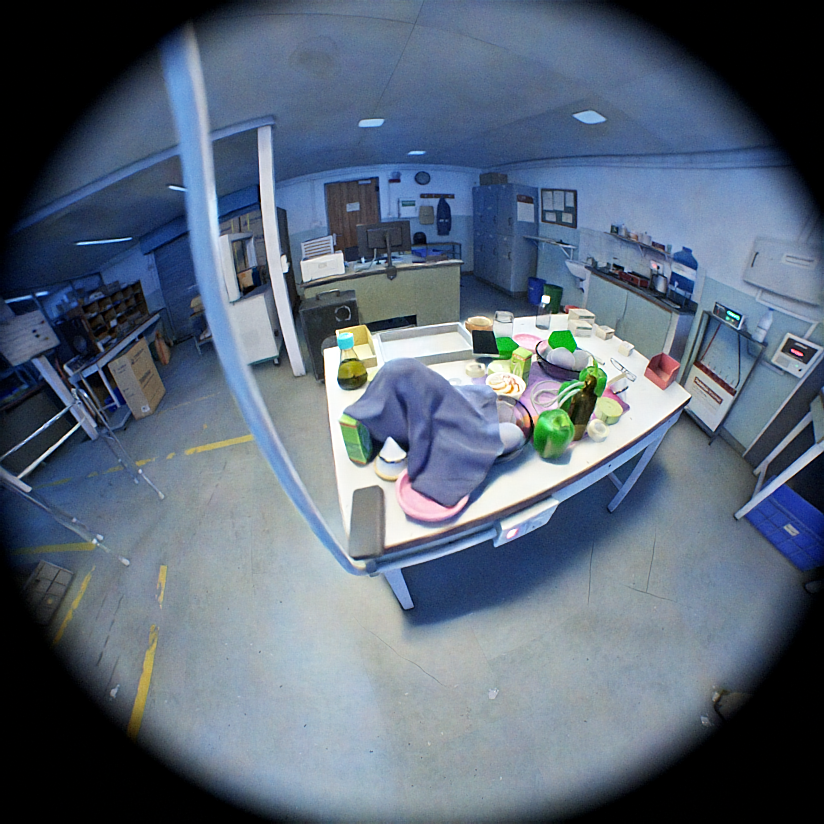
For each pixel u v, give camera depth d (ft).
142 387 5.978
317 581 3.193
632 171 4.514
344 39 1.406
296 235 12.082
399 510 1.519
